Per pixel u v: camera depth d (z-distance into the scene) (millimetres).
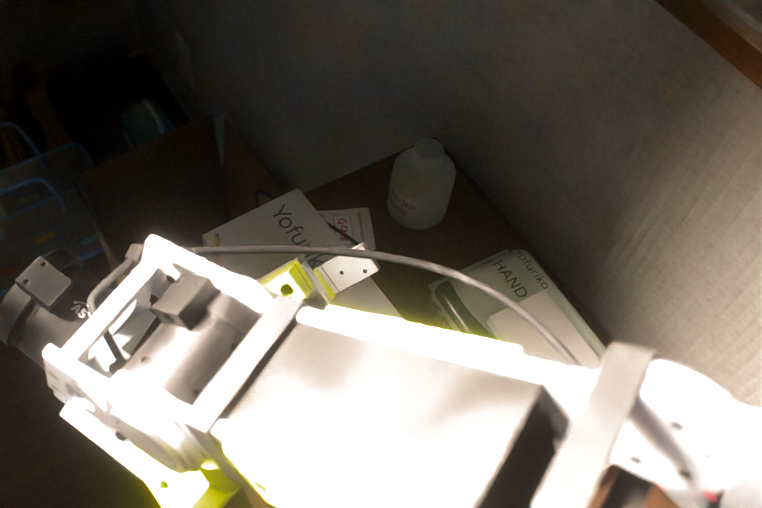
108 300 357
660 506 604
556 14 587
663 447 217
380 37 857
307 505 254
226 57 1411
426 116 841
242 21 1248
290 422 265
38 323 390
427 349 258
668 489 245
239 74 1384
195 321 316
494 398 233
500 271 679
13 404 1580
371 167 799
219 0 1306
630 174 589
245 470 269
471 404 236
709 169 514
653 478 232
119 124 1984
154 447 312
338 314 292
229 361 296
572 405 229
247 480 300
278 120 1299
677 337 618
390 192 741
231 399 283
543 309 645
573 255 703
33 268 385
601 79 573
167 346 313
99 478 1492
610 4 532
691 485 222
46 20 1836
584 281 705
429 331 264
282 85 1209
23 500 1472
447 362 252
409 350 264
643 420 213
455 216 763
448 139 820
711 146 504
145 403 307
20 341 398
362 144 1029
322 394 268
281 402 274
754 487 216
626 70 546
